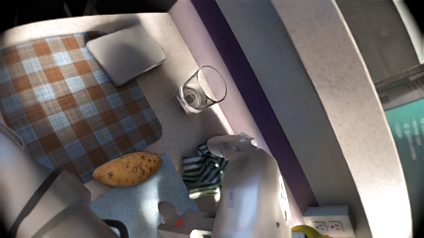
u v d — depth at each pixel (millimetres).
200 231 138
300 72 405
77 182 102
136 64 399
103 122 342
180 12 516
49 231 75
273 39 410
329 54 123
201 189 407
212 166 440
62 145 289
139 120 389
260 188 122
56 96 300
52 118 289
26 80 274
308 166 479
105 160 327
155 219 353
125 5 609
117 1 624
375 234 149
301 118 443
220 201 130
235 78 501
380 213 141
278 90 449
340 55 120
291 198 548
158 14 508
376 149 127
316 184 485
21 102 263
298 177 508
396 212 132
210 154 462
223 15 451
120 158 312
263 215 112
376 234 149
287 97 443
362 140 131
